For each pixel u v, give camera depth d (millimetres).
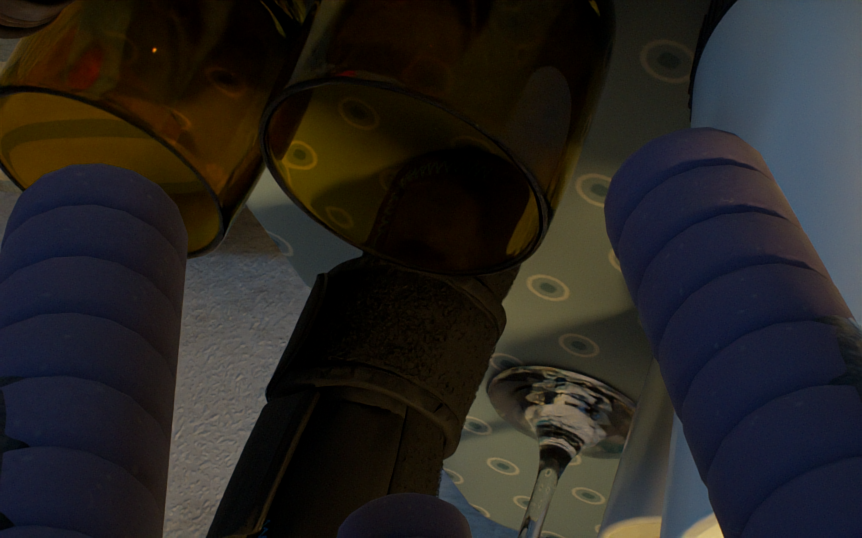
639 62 389
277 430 421
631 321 508
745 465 81
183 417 1241
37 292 88
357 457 394
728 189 98
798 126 263
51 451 77
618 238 105
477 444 651
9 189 1359
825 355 84
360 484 387
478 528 1043
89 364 84
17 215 98
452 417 419
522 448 637
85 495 76
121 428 81
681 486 225
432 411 413
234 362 1260
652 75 391
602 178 441
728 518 82
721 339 88
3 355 84
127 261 93
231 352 1270
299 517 386
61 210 95
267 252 1338
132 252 94
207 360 1276
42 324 86
